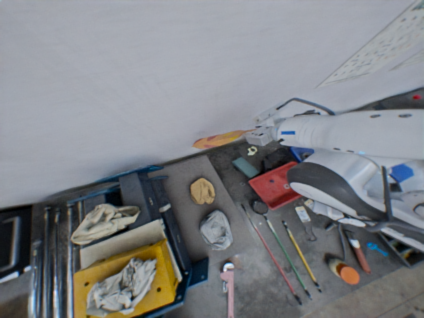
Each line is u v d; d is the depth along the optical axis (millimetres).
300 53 279
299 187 206
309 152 794
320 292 531
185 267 496
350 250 598
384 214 152
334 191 169
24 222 748
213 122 486
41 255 596
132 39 165
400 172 739
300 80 387
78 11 129
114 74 201
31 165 384
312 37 248
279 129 251
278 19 196
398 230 147
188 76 247
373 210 156
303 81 398
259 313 516
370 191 703
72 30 141
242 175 742
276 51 254
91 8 130
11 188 502
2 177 399
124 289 293
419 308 1131
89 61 174
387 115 141
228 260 585
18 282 1216
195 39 188
